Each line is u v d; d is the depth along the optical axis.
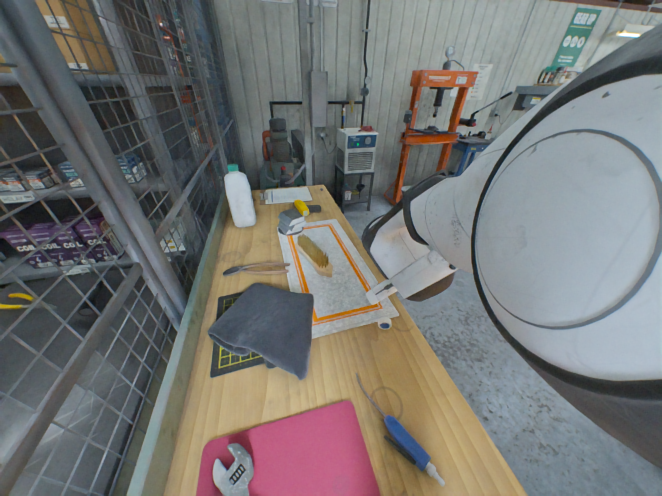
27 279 0.962
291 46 2.442
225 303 0.737
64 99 0.369
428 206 0.250
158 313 0.714
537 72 3.274
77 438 0.463
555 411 1.281
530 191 0.057
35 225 0.921
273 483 0.406
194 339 0.608
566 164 0.050
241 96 2.576
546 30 2.988
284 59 2.488
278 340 0.587
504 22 2.816
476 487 0.408
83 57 0.675
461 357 1.529
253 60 2.435
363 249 0.991
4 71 0.654
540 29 2.963
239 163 2.701
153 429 0.406
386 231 0.387
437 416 0.495
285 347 0.576
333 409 0.500
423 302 1.911
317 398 0.520
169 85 0.969
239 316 0.658
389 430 0.466
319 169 3.275
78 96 0.391
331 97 2.804
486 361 1.508
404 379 0.556
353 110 2.949
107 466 0.430
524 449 1.145
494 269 0.069
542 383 1.401
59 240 0.927
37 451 0.446
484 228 0.076
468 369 1.465
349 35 2.518
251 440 0.455
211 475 0.414
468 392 1.355
